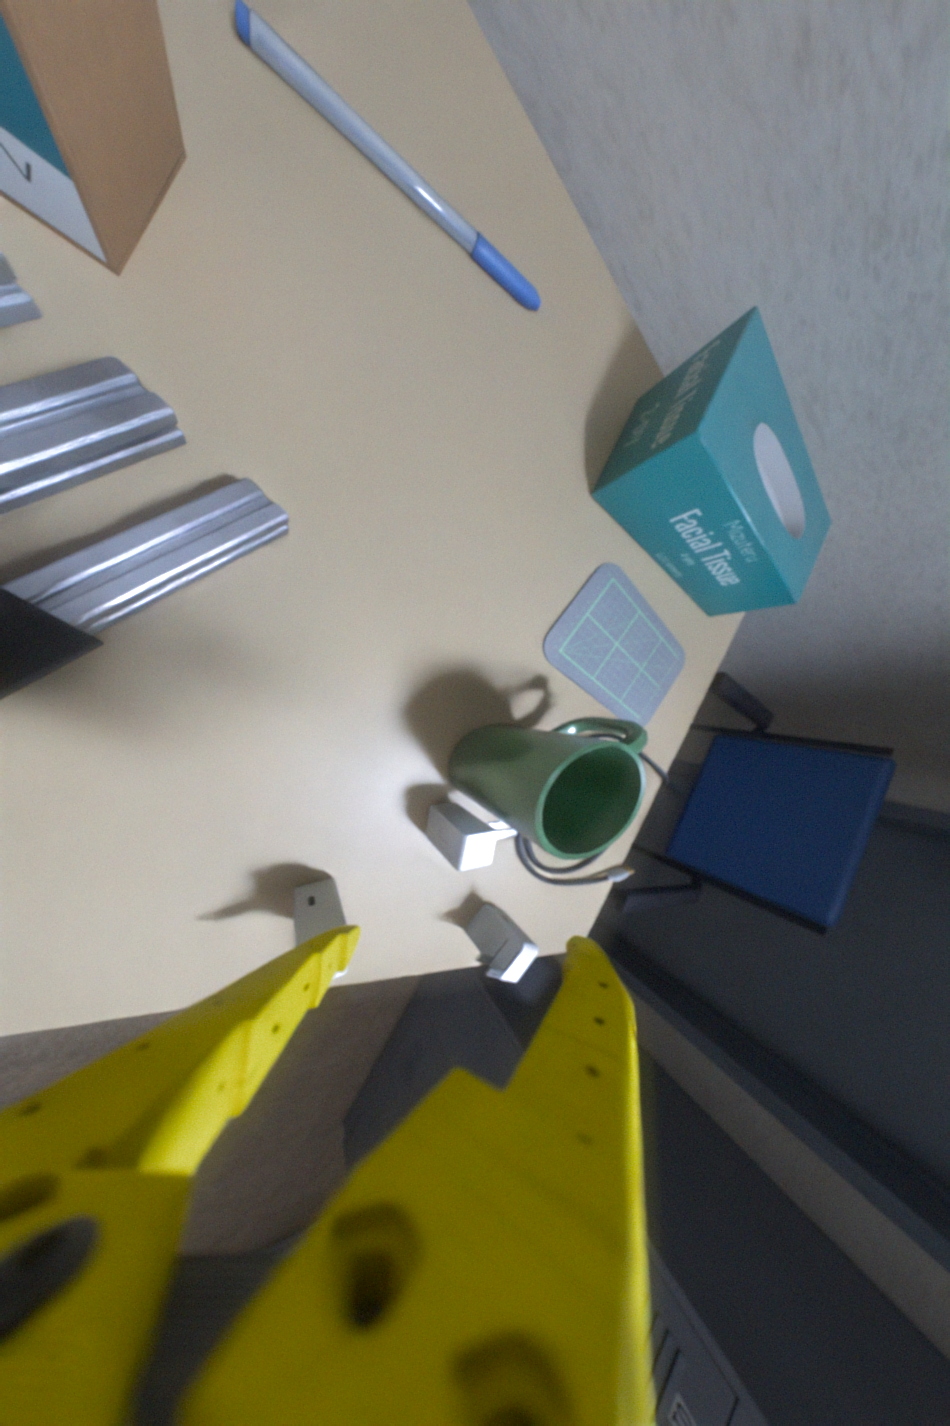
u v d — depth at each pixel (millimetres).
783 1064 835
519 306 190
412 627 191
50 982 138
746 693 577
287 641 160
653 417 219
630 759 173
